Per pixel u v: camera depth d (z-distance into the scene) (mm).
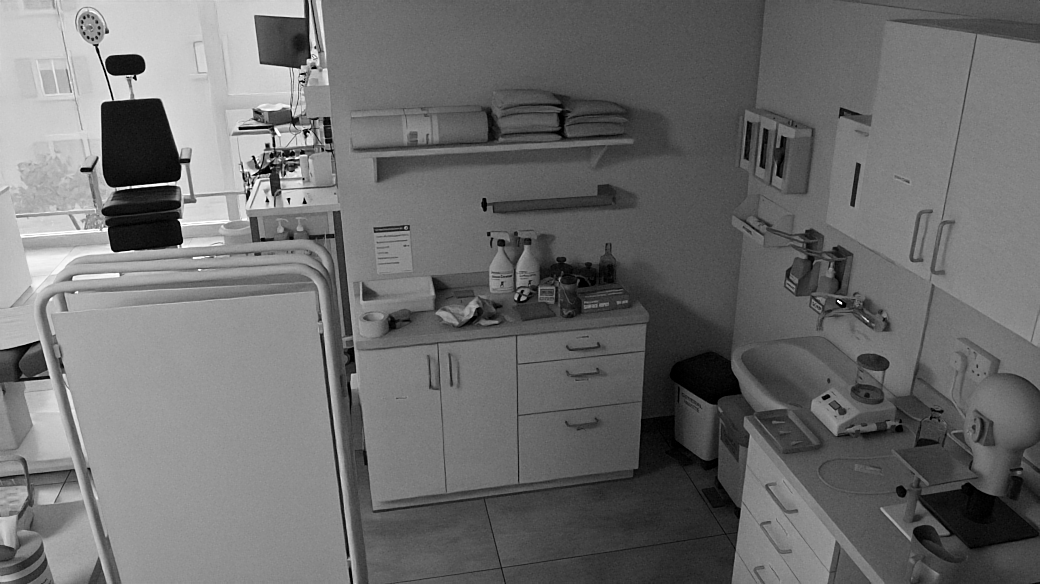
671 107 3419
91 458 1609
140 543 1704
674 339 3858
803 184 3108
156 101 5419
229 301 1544
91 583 1844
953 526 1962
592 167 3407
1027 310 1697
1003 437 1830
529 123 3076
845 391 2439
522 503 3514
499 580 3085
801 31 3054
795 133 3020
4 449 3762
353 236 3357
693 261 3719
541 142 3096
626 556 3202
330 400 1721
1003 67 1703
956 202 1883
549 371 3293
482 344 3186
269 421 1656
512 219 3468
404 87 3171
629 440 3504
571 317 3219
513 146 3070
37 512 2058
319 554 1805
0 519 1639
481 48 3173
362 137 2962
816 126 3012
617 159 3459
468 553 3225
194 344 1563
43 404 4290
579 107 3118
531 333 3184
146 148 5445
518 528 3363
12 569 1614
